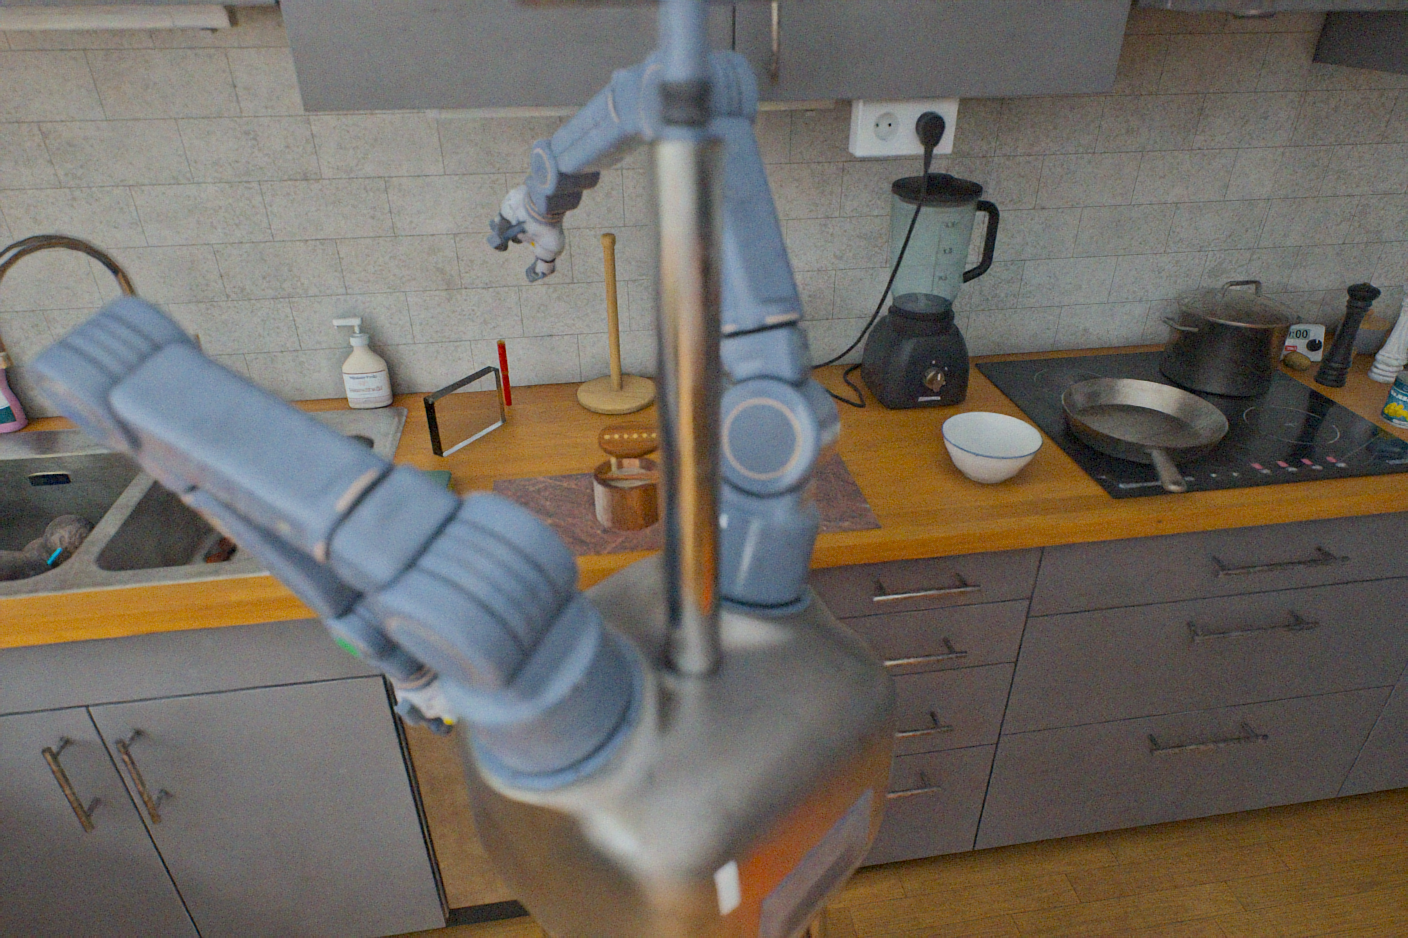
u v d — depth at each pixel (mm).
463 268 1569
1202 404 1523
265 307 1549
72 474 1479
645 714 737
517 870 819
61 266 1463
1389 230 1828
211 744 1290
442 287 1580
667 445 675
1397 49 1458
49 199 1411
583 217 1557
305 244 1506
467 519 629
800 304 845
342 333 1593
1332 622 1546
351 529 605
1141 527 1311
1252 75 1618
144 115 1373
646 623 852
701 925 687
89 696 1214
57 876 1373
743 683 783
